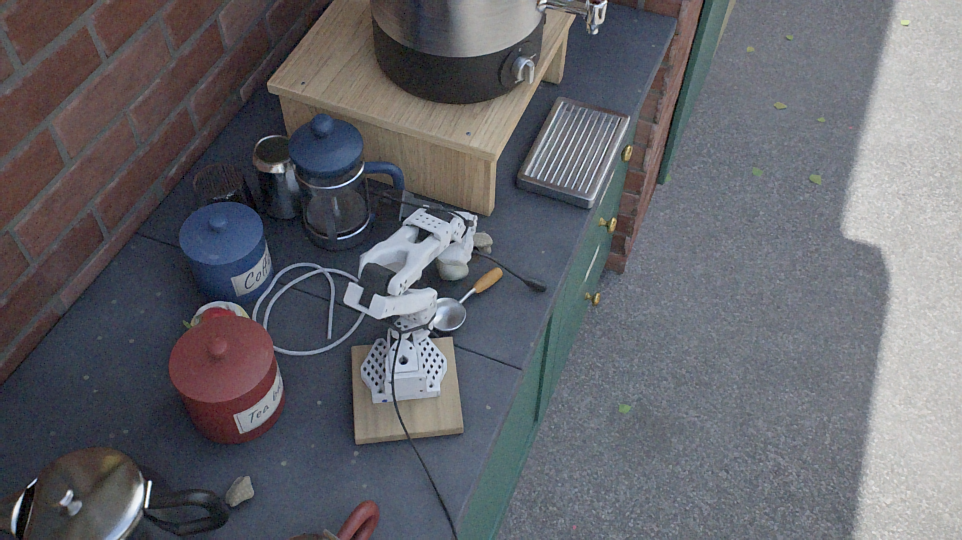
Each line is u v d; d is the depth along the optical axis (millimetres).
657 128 1902
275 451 1127
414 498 1091
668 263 2325
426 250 1038
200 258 1183
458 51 1219
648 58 1595
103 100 1198
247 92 1523
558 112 1485
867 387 2113
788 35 2883
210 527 1031
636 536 1887
